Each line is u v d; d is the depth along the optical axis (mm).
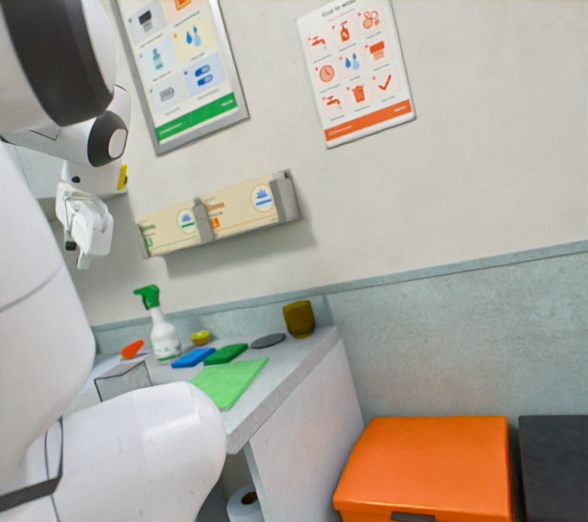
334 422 966
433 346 995
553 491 683
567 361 879
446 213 916
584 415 861
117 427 314
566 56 768
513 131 829
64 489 285
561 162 807
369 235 1002
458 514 703
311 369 914
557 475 710
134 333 1432
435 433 920
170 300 1326
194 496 329
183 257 1264
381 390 1079
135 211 1306
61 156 602
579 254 827
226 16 1034
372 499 781
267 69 1019
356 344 1080
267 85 1028
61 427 316
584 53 756
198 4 1054
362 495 798
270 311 1172
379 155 950
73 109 259
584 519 623
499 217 874
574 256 832
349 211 1010
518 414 945
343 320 1081
